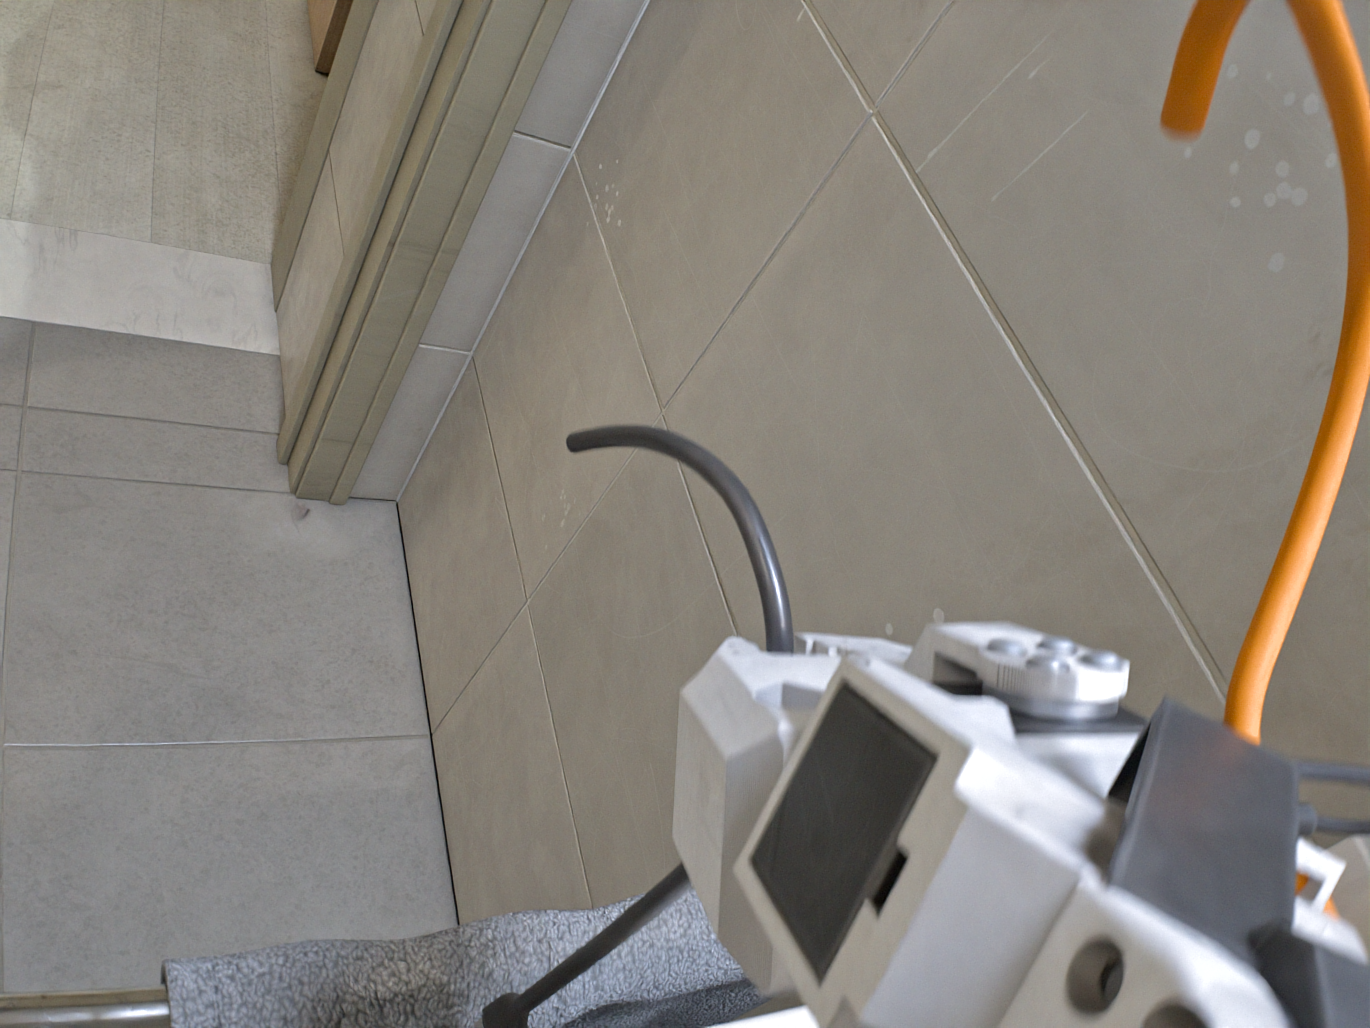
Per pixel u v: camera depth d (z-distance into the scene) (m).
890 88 0.685
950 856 0.094
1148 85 0.521
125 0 1.856
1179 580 0.487
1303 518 0.123
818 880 0.112
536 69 0.979
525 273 1.155
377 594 1.359
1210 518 0.477
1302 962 0.078
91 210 1.520
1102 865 0.098
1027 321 0.573
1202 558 0.479
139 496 1.283
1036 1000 0.086
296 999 0.341
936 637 0.183
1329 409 0.123
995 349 0.589
